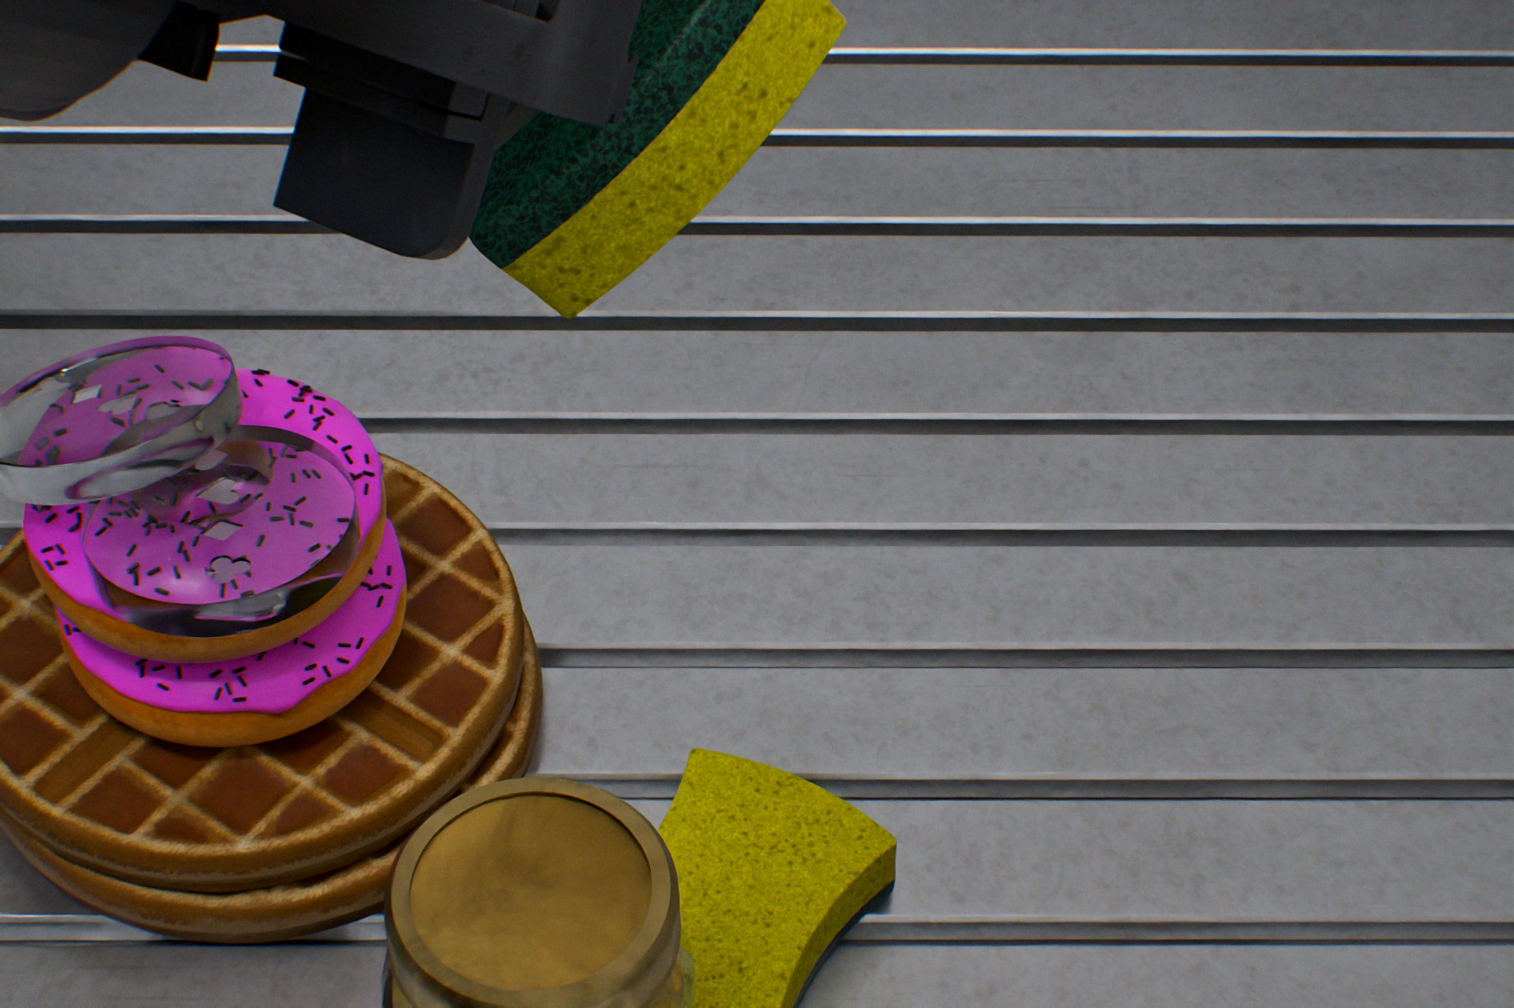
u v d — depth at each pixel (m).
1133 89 1.076
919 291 0.989
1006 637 0.871
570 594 0.882
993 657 0.872
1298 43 1.099
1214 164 1.043
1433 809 0.824
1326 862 0.809
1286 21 1.109
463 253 1.001
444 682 0.808
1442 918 0.796
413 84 0.340
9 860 0.804
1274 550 0.899
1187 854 0.811
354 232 0.355
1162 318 0.983
